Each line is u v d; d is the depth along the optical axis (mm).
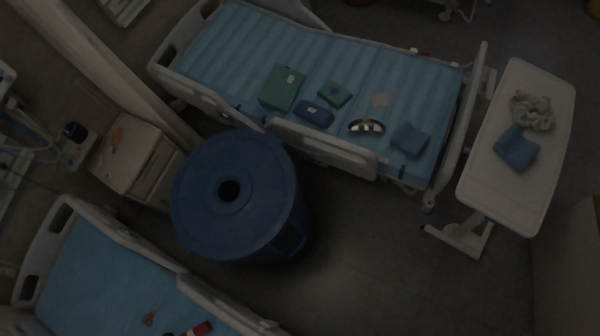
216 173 1551
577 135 1975
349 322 1903
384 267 1996
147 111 1854
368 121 1747
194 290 1364
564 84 1242
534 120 1174
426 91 1750
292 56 2090
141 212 2609
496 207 1122
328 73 1964
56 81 1556
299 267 2126
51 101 1572
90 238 1715
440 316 1780
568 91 1221
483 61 1452
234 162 1569
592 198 1148
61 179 1811
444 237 1872
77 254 1681
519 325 1611
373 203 2189
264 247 1379
